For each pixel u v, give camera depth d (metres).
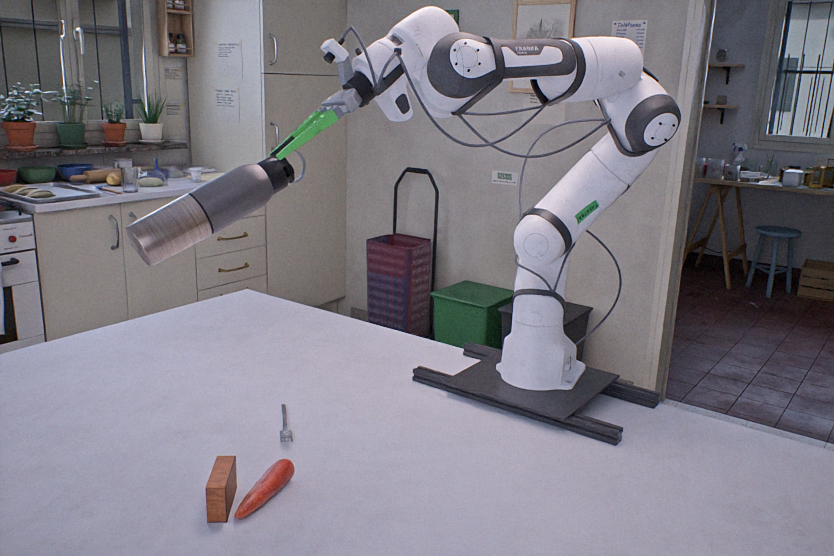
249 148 3.657
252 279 3.677
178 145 3.705
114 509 1.173
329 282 4.150
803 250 5.512
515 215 3.510
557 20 3.184
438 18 1.221
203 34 3.698
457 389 1.640
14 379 1.650
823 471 1.359
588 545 1.119
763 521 1.195
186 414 1.507
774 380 3.642
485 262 3.663
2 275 2.665
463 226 3.700
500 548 1.105
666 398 3.391
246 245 3.605
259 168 1.144
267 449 1.376
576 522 1.177
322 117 1.163
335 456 1.358
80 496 1.206
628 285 3.239
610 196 1.474
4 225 2.640
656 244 3.129
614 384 1.649
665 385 3.330
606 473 1.328
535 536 1.137
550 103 1.298
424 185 3.796
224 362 1.785
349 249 4.198
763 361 3.894
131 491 1.224
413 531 1.140
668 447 1.432
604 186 1.459
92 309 3.001
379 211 4.010
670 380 3.602
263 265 3.720
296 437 1.425
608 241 3.255
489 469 1.330
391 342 1.957
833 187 4.840
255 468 1.308
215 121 3.771
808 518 1.208
